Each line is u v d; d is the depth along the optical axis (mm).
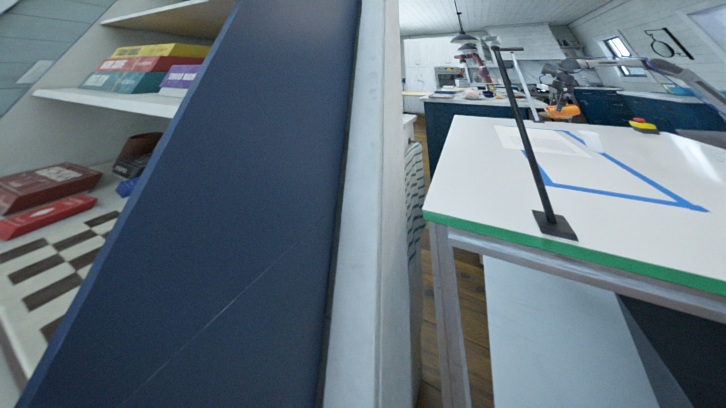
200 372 216
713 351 430
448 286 375
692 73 719
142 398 182
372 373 309
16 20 789
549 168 630
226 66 305
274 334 283
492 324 632
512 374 527
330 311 372
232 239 265
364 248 388
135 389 180
